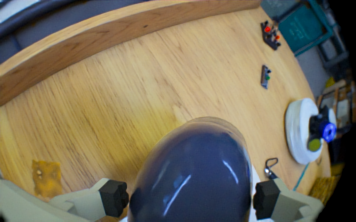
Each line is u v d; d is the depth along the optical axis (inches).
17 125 7.73
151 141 9.96
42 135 8.16
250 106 12.91
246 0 14.25
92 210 3.00
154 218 2.76
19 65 6.28
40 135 8.12
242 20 16.05
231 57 13.69
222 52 13.51
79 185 8.09
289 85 15.85
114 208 3.17
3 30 6.70
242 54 14.29
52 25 10.46
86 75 9.85
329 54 97.12
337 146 47.01
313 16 37.28
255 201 2.95
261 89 13.89
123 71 10.60
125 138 9.59
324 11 63.88
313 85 83.19
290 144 12.70
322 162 15.68
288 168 12.81
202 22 13.86
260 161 11.90
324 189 11.38
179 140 3.95
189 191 2.86
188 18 12.75
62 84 9.27
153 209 2.88
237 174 3.16
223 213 2.58
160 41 11.99
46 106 8.65
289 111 13.71
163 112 10.64
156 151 4.06
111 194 3.14
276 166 12.34
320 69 98.38
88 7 11.27
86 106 9.40
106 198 3.18
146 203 3.05
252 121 12.59
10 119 7.63
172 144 3.92
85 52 9.47
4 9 8.72
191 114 11.15
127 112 10.01
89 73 9.94
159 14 10.12
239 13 16.32
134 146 9.61
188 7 10.99
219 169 3.14
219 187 2.87
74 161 8.39
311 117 13.38
